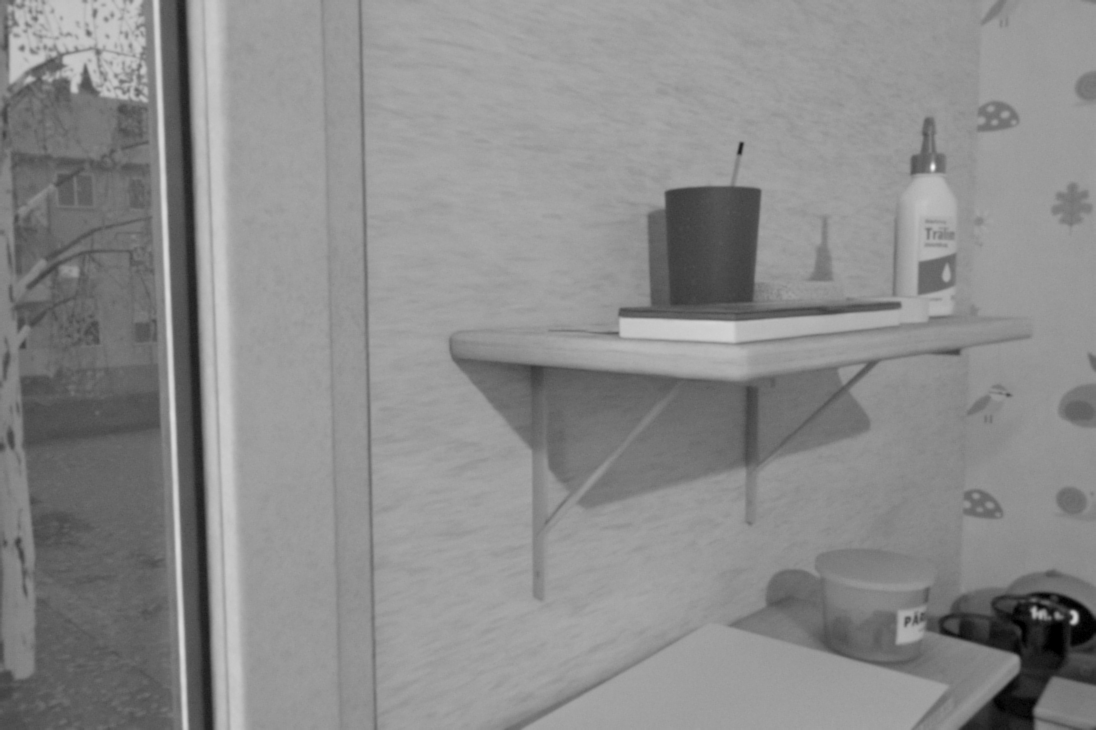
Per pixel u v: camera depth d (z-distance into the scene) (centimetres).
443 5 58.5
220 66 46.2
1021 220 122.5
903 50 107.4
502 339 56.6
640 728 64.9
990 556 128.1
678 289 70.2
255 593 49.0
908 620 77.1
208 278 48.4
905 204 75.5
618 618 75.1
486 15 61.1
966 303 126.5
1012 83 122.2
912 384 114.9
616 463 73.7
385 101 55.7
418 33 57.2
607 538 73.5
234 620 49.0
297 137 49.2
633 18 72.0
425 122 58.0
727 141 82.4
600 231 70.7
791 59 89.5
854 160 100.2
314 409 50.9
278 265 48.8
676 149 77.0
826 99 94.9
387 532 57.8
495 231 62.8
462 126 60.2
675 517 80.0
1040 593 110.9
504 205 63.3
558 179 67.0
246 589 48.6
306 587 51.2
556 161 66.7
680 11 76.3
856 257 101.9
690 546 81.9
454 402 61.1
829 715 66.7
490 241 62.6
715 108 80.7
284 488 49.9
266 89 47.7
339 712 53.4
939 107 115.9
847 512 104.0
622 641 75.7
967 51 121.4
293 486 50.3
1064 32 117.5
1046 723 87.6
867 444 106.7
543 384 65.4
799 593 97.0
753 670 74.3
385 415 57.1
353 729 56.8
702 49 78.8
